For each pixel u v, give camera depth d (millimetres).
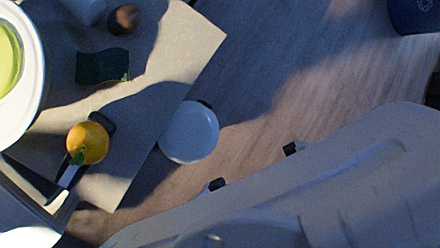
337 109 1655
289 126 1516
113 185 466
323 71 1554
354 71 1672
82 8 339
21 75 268
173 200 1317
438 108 2029
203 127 881
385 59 1811
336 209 59
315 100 1563
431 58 2187
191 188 1344
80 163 326
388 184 54
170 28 458
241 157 1426
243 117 1389
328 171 82
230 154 1397
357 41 1645
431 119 65
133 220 1250
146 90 463
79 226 1141
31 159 396
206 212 106
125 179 474
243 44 1318
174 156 871
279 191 89
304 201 77
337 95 1635
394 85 1913
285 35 1405
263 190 98
